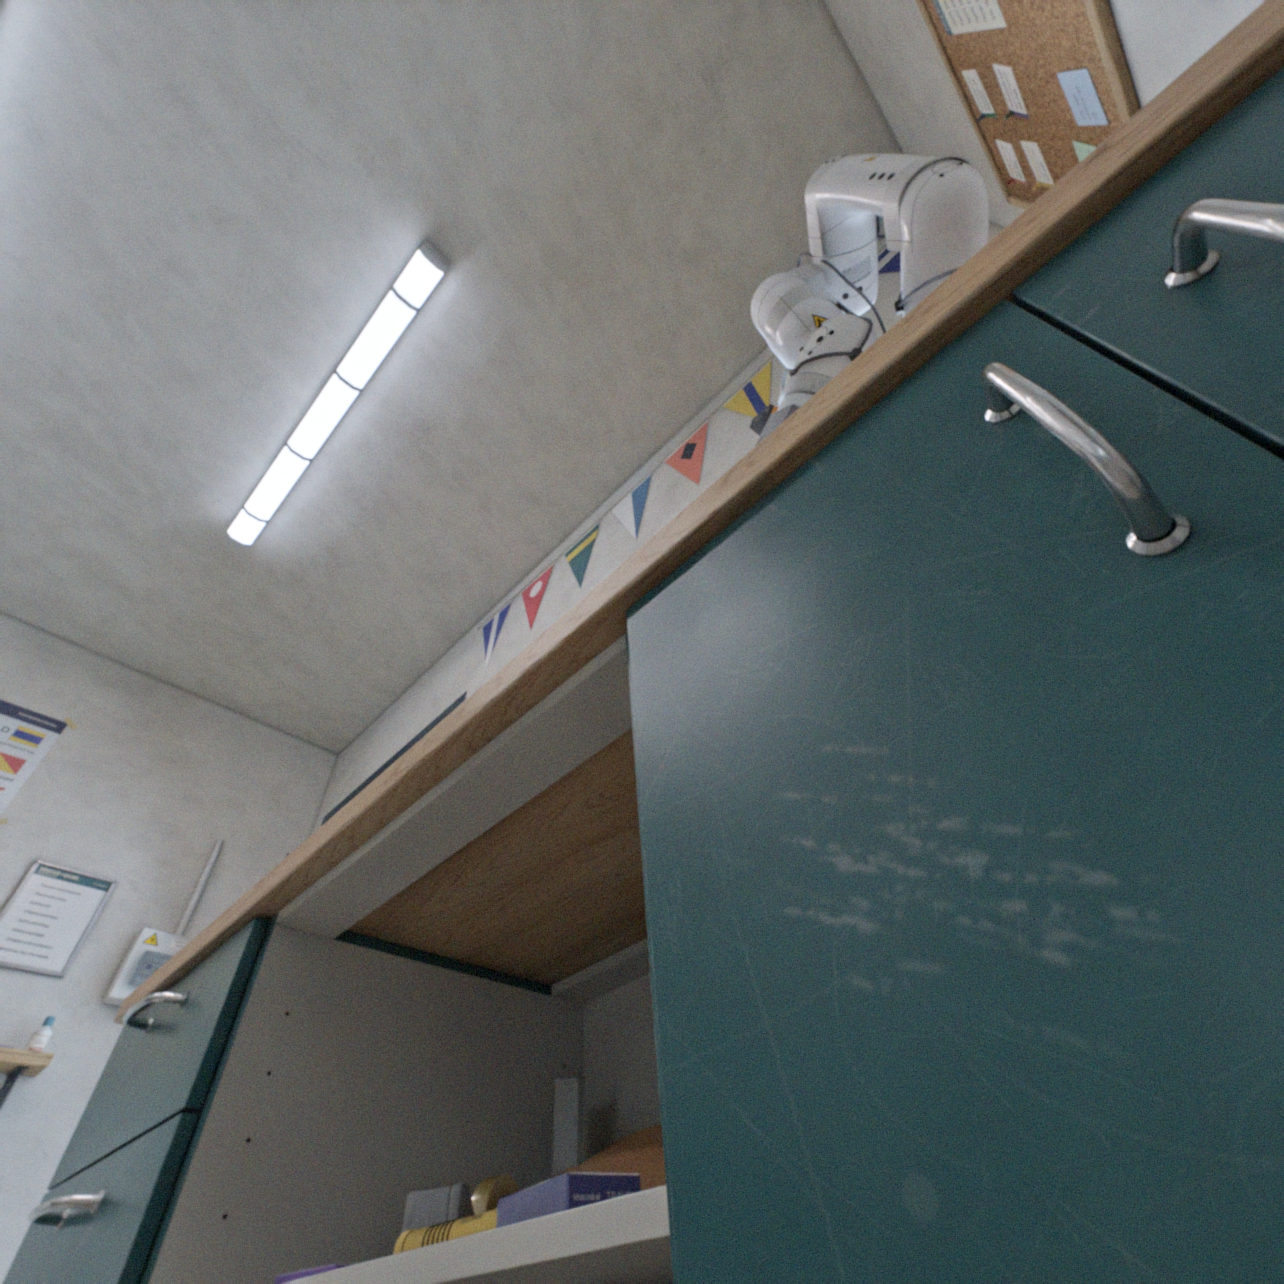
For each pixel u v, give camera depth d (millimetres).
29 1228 876
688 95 1564
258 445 2065
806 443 458
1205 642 227
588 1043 1079
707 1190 256
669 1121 282
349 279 1771
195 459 2079
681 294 1863
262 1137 714
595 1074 1036
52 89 1468
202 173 1591
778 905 297
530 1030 1029
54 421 1964
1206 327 289
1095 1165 182
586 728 624
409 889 844
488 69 1503
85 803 2282
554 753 646
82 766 2337
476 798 688
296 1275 576
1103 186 365
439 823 714
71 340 1818
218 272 1735
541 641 599
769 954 288
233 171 1593
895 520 368
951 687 290
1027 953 219
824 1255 217
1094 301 344
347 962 882
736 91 1566
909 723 296
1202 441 264
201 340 1844
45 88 1466
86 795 2297
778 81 1559
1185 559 246
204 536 2270
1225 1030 177
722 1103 269
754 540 460
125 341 1831
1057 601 274
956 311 405
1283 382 253
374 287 1788
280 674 2744
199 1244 634
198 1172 661
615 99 1558
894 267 1669
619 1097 982
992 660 282
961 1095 212
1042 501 304
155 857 2346
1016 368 360
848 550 384
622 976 1059
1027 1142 195
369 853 745
